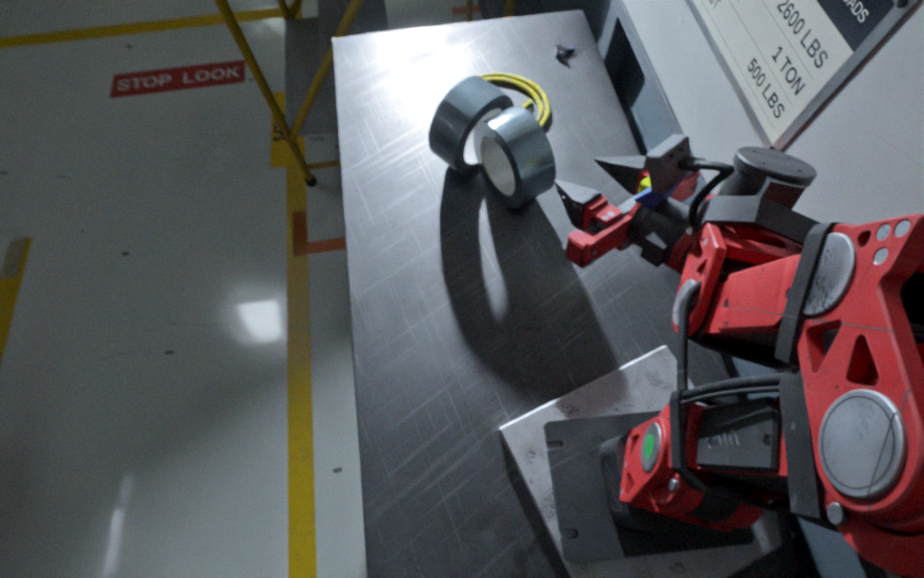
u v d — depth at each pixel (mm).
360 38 734
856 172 341
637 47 621
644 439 358
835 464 162
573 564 425
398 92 687
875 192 329
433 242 582
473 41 730
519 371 515
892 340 153
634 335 531
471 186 617
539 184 537
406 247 580
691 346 525
